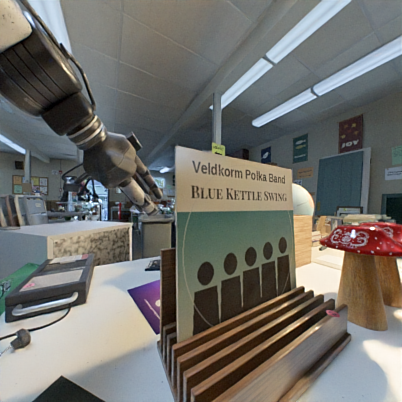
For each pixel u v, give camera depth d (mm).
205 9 1539
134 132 4231
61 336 308
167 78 2394
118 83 2505
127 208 7770
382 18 1597
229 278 281
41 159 6244
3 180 6103
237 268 291
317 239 1058
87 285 430
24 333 281
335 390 223
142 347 287
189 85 2530
